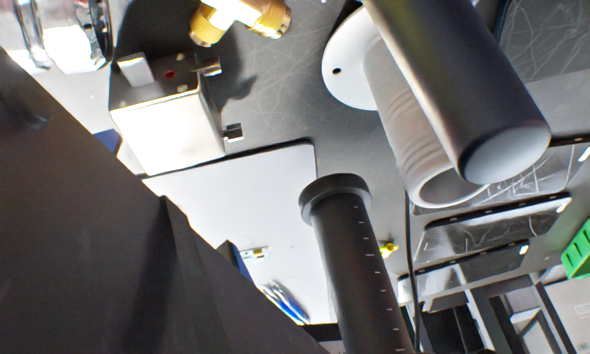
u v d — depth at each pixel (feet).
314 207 0.869
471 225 1.459
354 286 0.757
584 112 1.141
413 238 1.485
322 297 1.684
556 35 0.878
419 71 0.242
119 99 0.738
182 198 1.074
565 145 1.210
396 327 0.720
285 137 0.998
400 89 0.740
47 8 0.518
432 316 4.578
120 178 0.218
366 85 0.897
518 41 0.872
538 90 1.040
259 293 0.271
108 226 0.175
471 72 0.219
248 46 0.800
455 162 0.221
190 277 0.170
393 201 1.286
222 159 1.008
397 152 0.733
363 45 0.813
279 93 0.898
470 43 0.228
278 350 0.231
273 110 0.929
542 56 0.916
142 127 0.762
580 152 1.253
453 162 0.224
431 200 0.747
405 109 0.724
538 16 0.832
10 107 0.172
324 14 0.779
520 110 0.204
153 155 0.818
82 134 0.216
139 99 0.731
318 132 1.006
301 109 0.942
